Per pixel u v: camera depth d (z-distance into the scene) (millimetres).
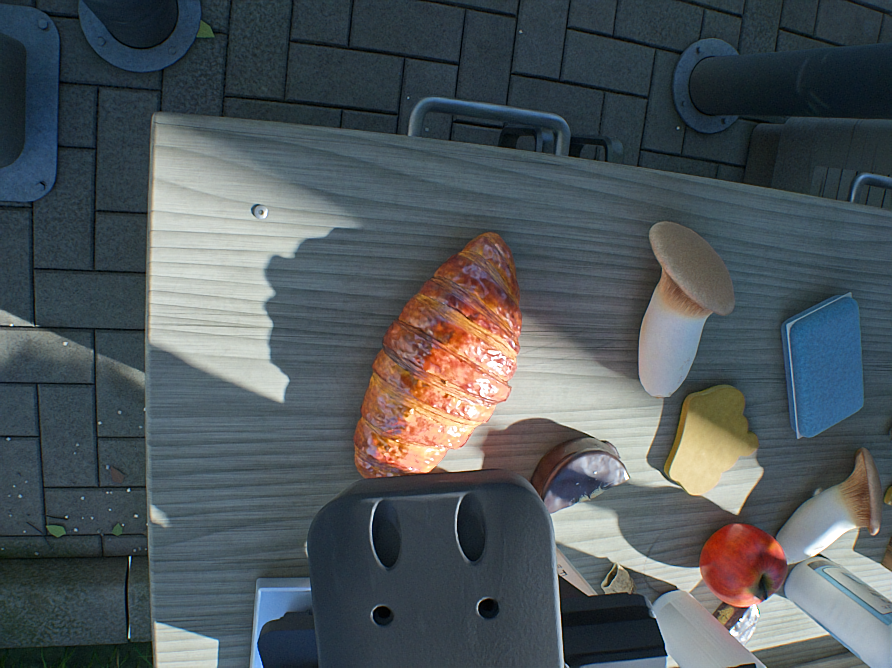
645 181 471
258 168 395
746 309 528
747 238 510
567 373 495
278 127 392
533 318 475
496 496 135
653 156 1420
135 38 966
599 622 204
